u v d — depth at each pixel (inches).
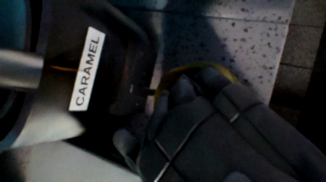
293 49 42.30
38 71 2.95
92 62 8.85
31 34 6.79
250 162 3.36
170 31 13.81
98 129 11.42
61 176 12.75
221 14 12.58
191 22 13.28
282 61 42.95
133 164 6.03
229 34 12.34
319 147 39.72
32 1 7.79
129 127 14.64
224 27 12.48
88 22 8.39
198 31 13.08
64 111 8.31
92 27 8.61
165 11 14.08
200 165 3.67
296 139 3.38
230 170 3.39
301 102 41.32
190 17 13.32
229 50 12.30
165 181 4.07
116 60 10.34
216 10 12.71
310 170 3.13
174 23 13.73
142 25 14.65
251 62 11.80
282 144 3.33
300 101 41.39
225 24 12.46
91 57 8.73
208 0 12.93
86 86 8.86
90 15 8.53
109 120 11.48
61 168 12.78
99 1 9.44
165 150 4.16
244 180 3.24
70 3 7.61
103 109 10.47
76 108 8.64
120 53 10.53
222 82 4.10
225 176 3.41
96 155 11.90
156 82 14.01
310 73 40.98
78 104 8.68
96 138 13.81
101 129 11.71
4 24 6.82
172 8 13.84
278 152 3.32
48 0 6.88
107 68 9.87
